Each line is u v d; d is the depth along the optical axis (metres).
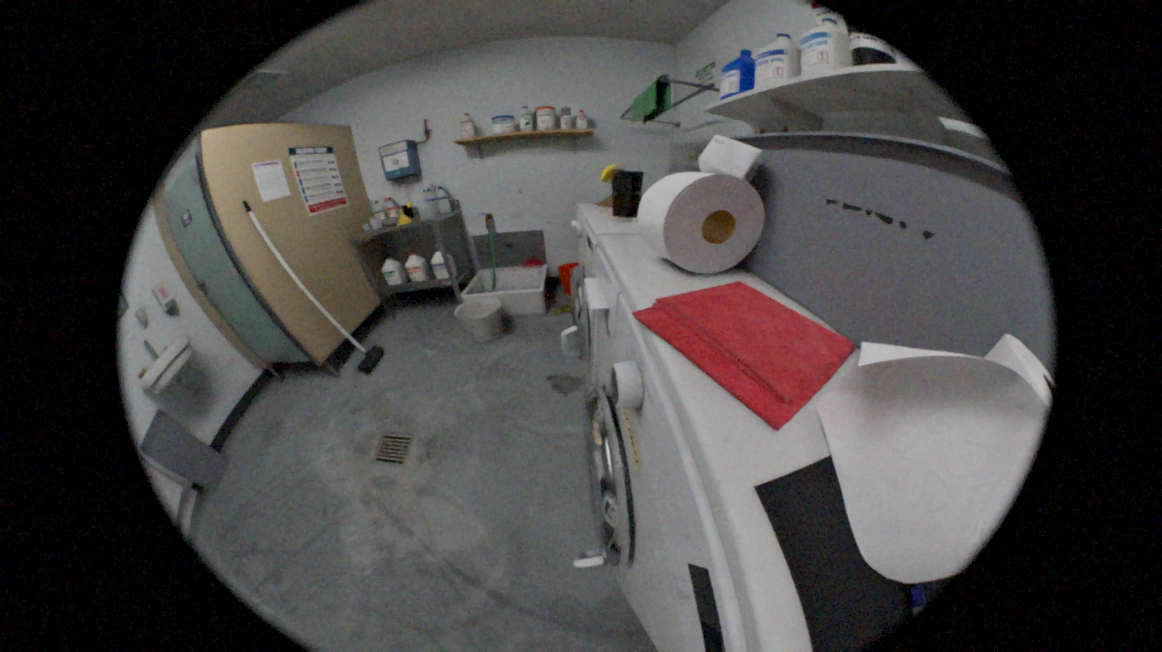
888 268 0.112
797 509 0.068
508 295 1.688
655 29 0.557
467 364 1.417
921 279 0.088
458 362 1.431
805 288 0.203
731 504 0.079
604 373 0.500
